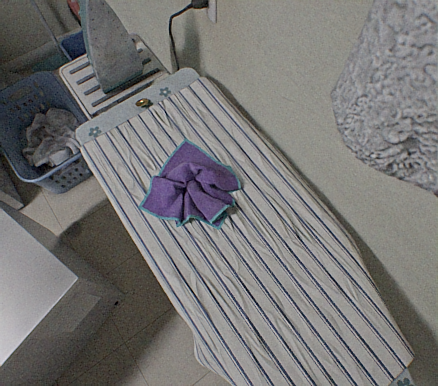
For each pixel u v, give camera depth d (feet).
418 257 1.977
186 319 2.085
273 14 1.861
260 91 2.457
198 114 2.678
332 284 2.147
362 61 0.286
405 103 0.247
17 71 6.676
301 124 2.240
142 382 4.534
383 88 0.258
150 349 4.693
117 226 5.406
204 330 2.031
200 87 2.763
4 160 5.901
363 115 0.296
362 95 0.291
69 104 5.749
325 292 2.131
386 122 0.274
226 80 2.838
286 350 2.002
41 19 5.966
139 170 2.486
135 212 2.345
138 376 4.563
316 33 1.668
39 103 5.995
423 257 1.938
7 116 5.775
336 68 1.685
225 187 2.323
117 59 2.543
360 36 0.291
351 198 2.229
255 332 2.038
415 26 0.210
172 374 4.569
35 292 3.024
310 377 1.943
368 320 2.050
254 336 2.027
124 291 5.006
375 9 0.259
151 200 2.382
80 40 5.680
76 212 5.507
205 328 2.033
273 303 2.109
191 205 2.295
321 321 2.065
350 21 1.459
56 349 3.704
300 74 1.954
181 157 2.516
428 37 0.204
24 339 2.881
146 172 2.479
